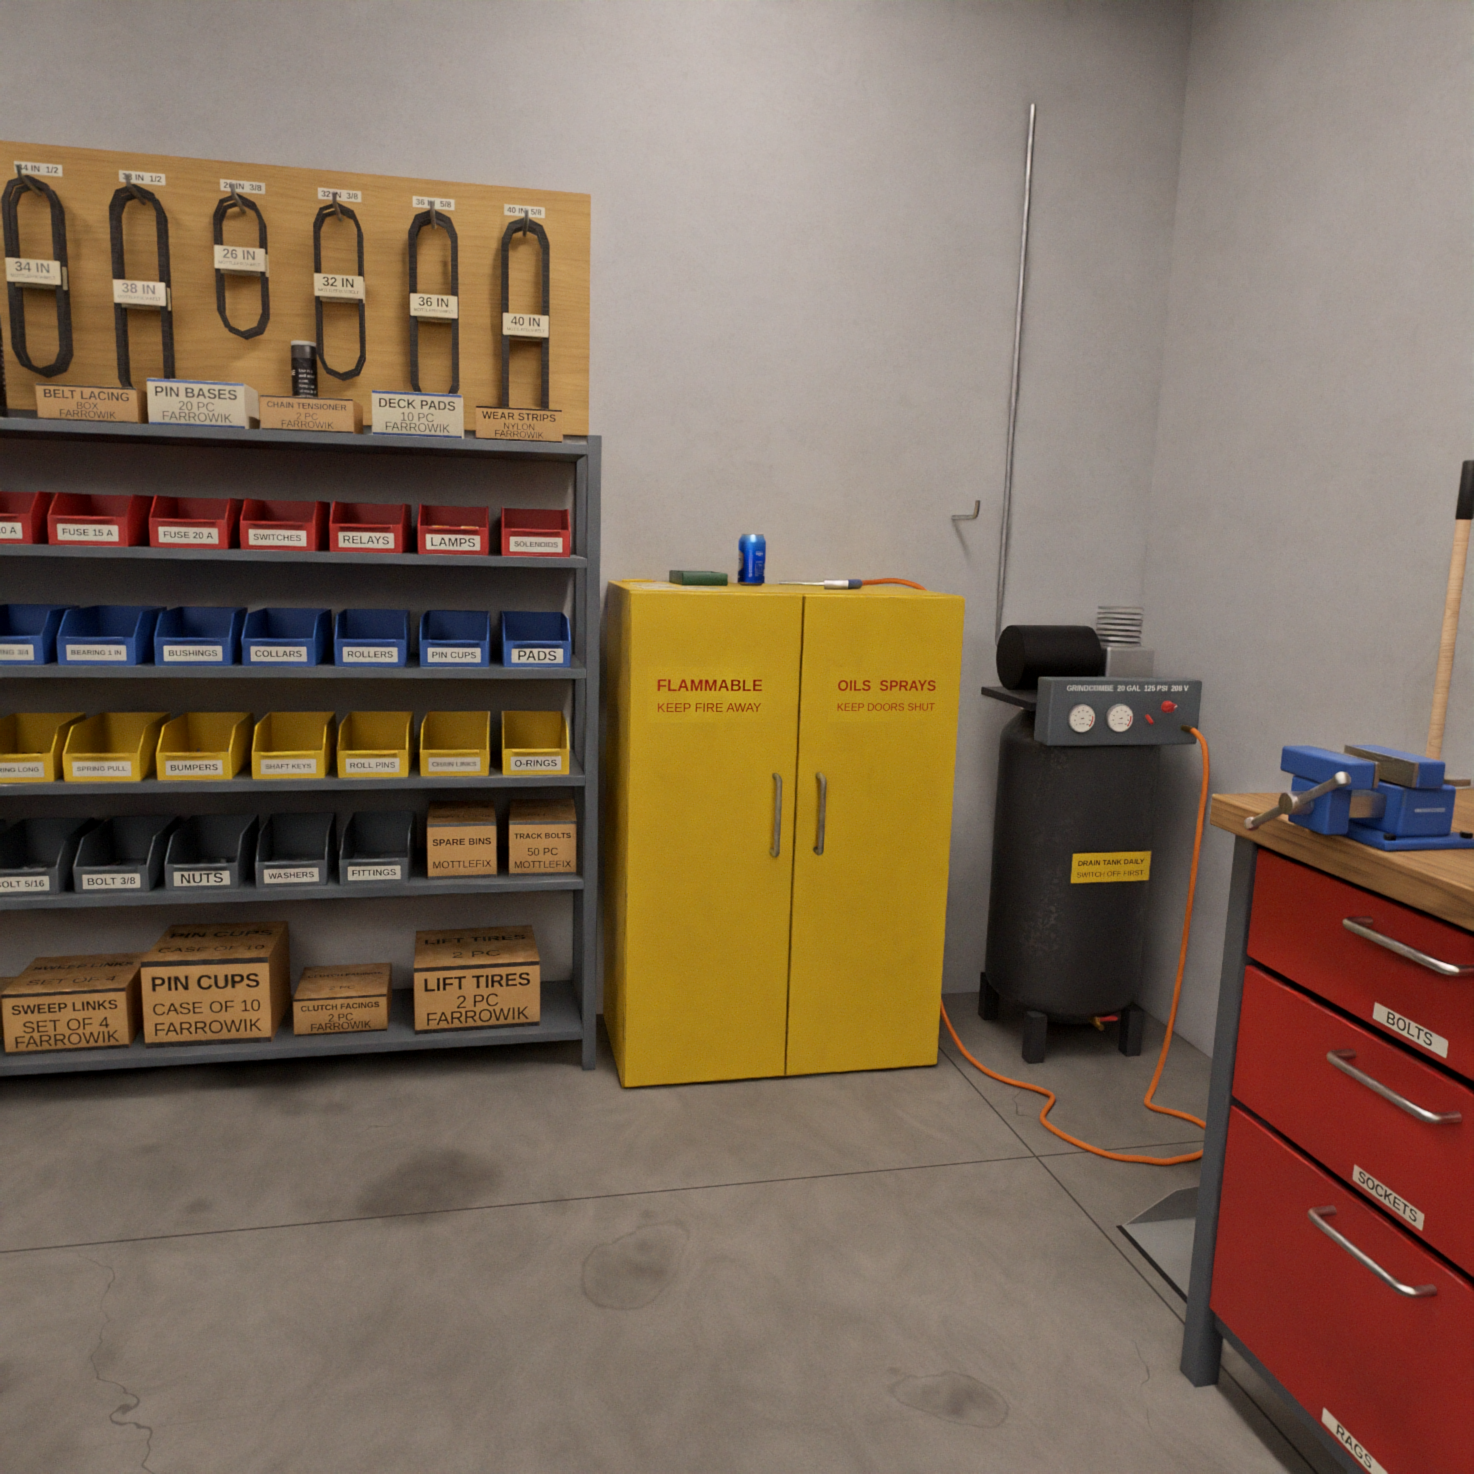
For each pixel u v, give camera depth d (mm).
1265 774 2690
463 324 2680
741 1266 2018
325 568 2724
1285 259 2611
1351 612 2421
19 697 2632
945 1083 2720
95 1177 2230
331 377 2639
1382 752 1417
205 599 2680
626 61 2678
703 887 2587
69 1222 2086
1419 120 2238
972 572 3066
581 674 2572
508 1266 1999
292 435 2366
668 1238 2092
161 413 2327
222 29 2497
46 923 2725
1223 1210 1696
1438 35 2193
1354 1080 1440
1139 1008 2886
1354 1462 1465
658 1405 1692
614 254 2743
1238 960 1650
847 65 2783
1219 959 2862
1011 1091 2690
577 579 2817
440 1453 1593
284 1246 2036
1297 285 2573
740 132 2757
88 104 2468
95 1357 1754
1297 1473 1602
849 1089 2676
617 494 2837
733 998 2647
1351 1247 1392
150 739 2505
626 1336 1835
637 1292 1941
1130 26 2912
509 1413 1668
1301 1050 1532
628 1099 2598
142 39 2469
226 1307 1874
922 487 2998
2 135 2444
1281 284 2624
